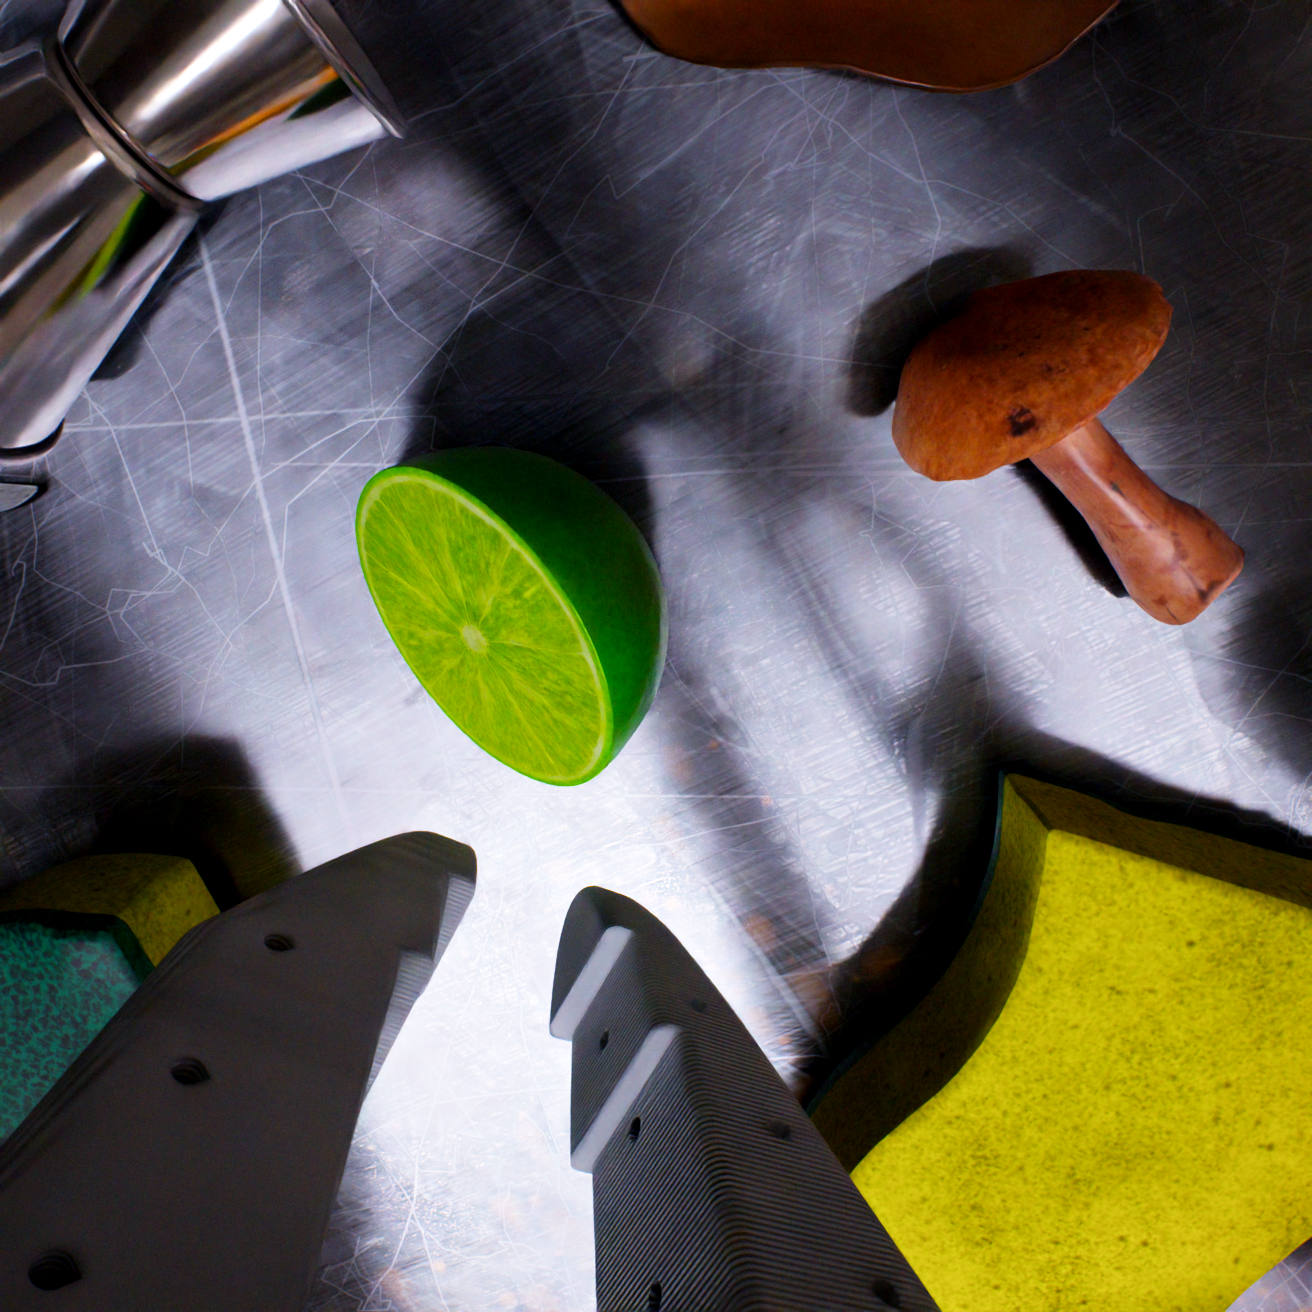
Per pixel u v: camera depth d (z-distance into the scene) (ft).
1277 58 0.427
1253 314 0.452
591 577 0.370
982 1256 0.474
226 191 0.411
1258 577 0.479
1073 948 0.433
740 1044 0.204
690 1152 0.176
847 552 0.495
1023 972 0.440
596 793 0.538
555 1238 0.611
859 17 0.425
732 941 0.551
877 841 0.529
